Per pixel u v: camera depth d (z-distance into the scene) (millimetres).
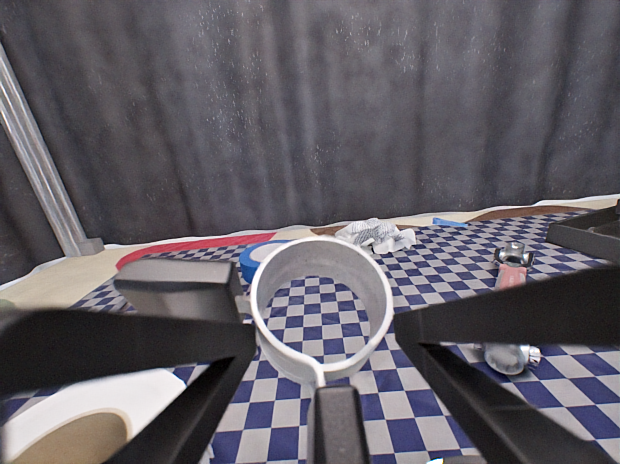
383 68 571
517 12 539
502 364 235
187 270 91
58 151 646
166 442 52
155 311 98
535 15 543
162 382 206
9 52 568
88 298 458
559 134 637
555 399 213
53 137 635
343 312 346
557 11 530
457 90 592
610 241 384
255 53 570
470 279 386
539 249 448
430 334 70
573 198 673
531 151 625
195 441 56
